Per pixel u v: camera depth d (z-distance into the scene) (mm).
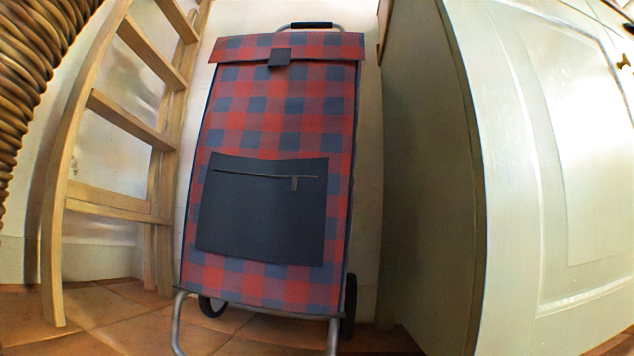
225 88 444
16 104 117
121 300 461
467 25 241
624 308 111
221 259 359
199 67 930
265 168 382
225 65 457
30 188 347
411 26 411
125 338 300
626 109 192
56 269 256
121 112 463
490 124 202
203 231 363
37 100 148
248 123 419
